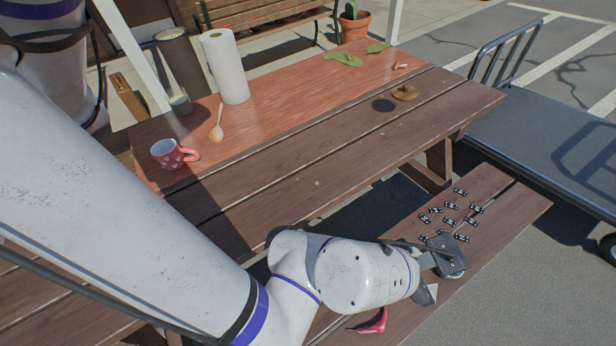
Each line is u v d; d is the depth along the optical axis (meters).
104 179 0.215
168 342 0.744
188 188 0.703
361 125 0.817
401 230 0.875
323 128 0.824
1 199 0.174
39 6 0.262
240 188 0.686
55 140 0.193
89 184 0.204
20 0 0.248
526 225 0.848
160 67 2.942
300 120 0.859
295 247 0.459
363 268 0.326
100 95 0.551
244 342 0.319
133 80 2.780
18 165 0.175
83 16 0.333
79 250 0.205
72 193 0.196
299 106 0.914
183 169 0.751
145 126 0.915
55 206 0.190
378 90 0.942
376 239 0.431
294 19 2.376
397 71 1.016
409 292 0.426
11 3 0.248
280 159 0.747
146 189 0.253
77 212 0.198
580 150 1.216
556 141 1.267
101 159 0.220
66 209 0.194
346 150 0.747
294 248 0.459
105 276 0.223
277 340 0.353
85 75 0.463
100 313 0.504
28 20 0.273
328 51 1.192
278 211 0.626
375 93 0.932
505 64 1.394
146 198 0.245
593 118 1.352
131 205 0.228
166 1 3.285
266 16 2.068
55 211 0.190
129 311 0.222
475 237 0.836
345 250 0.348
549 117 1.387
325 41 3.021
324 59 1.136
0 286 0.560
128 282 0.231
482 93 0.874
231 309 0.299
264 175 0.710
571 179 1.113
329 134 0.802
